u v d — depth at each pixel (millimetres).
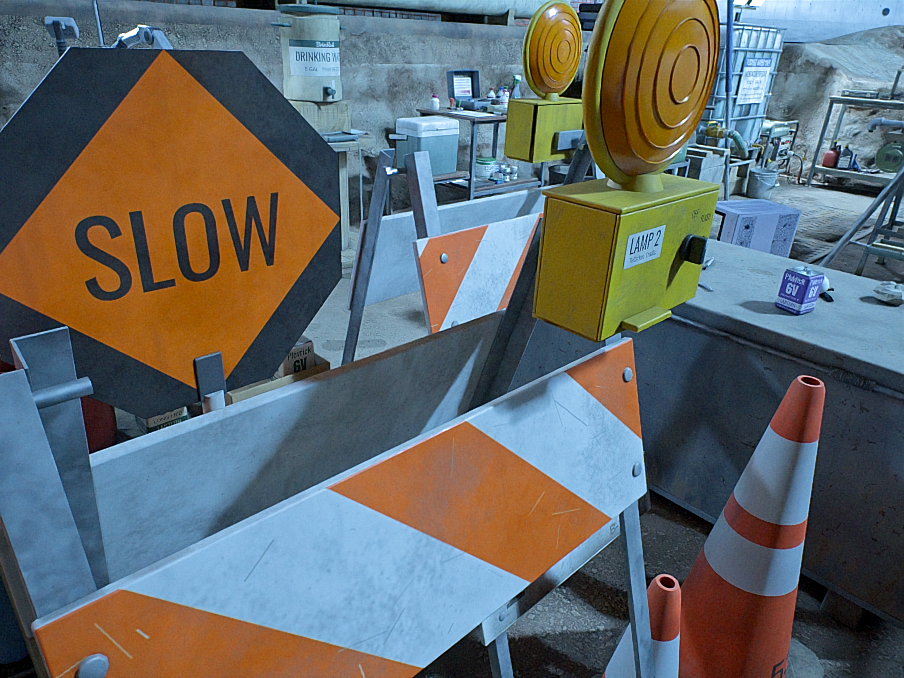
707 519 1714
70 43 3503
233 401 1081
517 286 756
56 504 366
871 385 1314
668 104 528
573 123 1427
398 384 718
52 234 704
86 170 705
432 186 1073
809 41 9758
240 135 810
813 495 1483
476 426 573
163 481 555
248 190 843
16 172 661
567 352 1915
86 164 703
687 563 1697
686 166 4541
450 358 762
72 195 704
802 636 1503
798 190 6300
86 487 495
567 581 1624
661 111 526
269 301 925
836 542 1474
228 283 870
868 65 7574
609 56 482
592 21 7262
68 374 422
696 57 531
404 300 3277
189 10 3870
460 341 752
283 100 833
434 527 547
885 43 8479
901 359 1339
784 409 1094
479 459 579
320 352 2712
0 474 347
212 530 650
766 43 5336
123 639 383
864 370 1332
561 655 1427
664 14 489
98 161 710
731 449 1604
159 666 399
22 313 710
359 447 747
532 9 6235
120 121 711
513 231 1196
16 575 507
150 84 719
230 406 567
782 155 6396
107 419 992
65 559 371
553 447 650
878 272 4038
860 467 1389
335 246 971
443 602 561
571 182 1508
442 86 5354
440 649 562
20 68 3377
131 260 771
